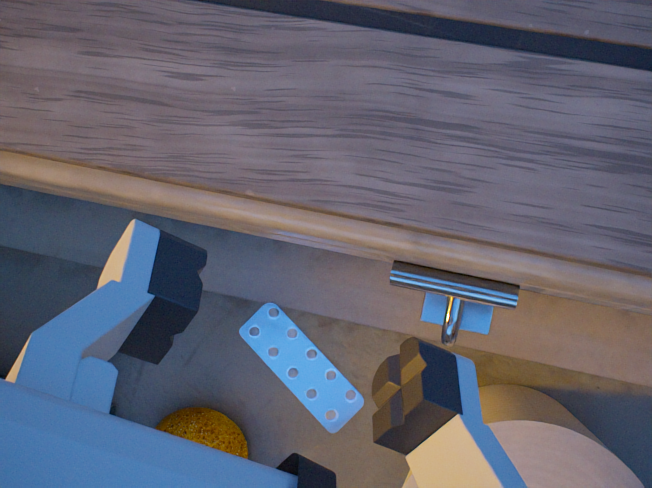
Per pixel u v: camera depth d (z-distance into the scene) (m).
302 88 0.219
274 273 0.647
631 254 0.202
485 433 0.167
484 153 0.210
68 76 0.231
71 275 0.673
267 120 0.220
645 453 0.591
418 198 0.212
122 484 0.109
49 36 0.233
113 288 0.140
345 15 0.221
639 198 0.203
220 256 0.655
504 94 0.211
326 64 0.219
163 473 0.113
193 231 0.661
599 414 0.598
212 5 0.226
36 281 0.677
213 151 0.222
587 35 0.209
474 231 0.209
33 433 0.107
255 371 0.642
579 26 0.210
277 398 0.637
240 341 0.645
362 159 0.215
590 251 0.204
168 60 0.226
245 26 0.223
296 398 0.635
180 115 0.224
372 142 0.215
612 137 0.206
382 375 0.182
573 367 0.605
